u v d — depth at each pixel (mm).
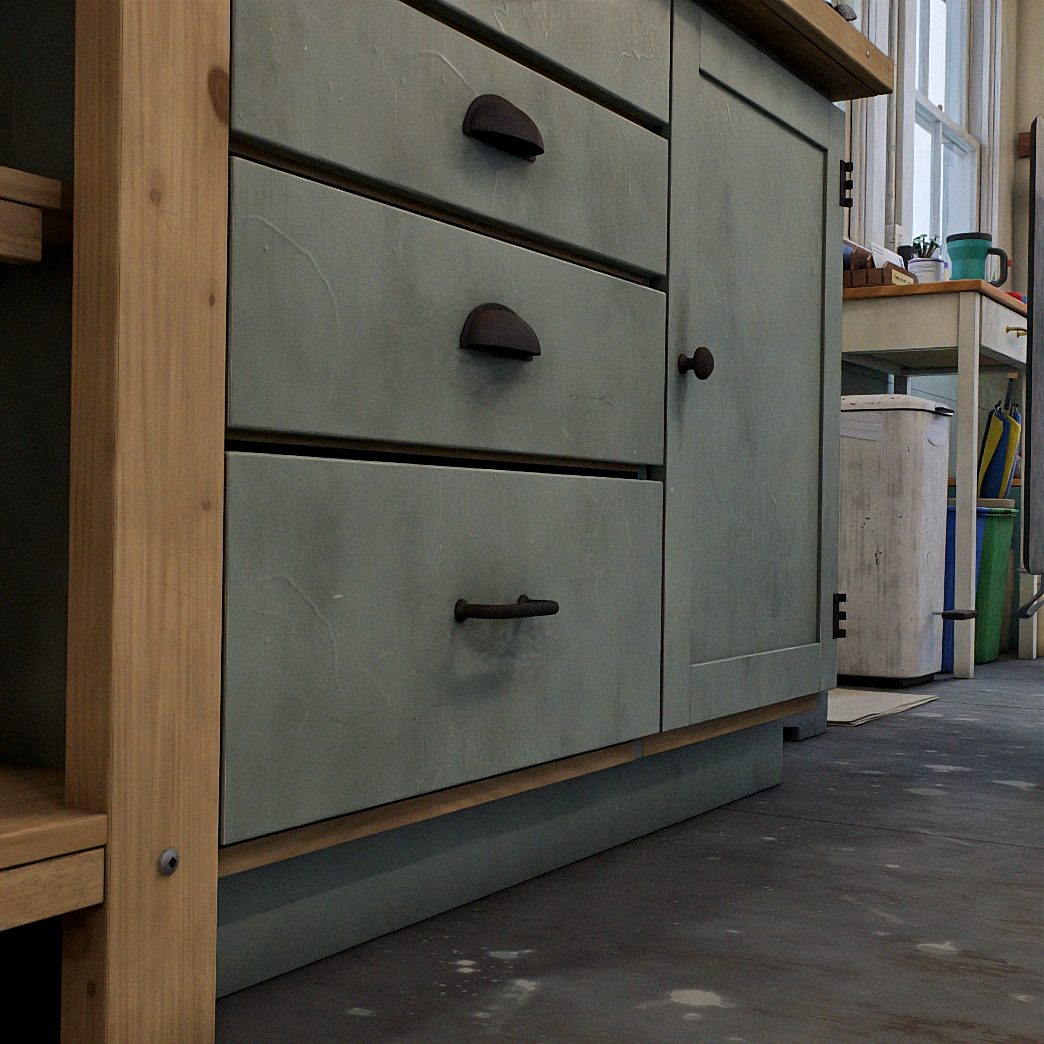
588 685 1299
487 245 1152
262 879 1044
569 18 1256
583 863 1425
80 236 845
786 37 1638
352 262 1008
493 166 1157
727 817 1660
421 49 1074
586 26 1281
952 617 3008
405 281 1060
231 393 909
